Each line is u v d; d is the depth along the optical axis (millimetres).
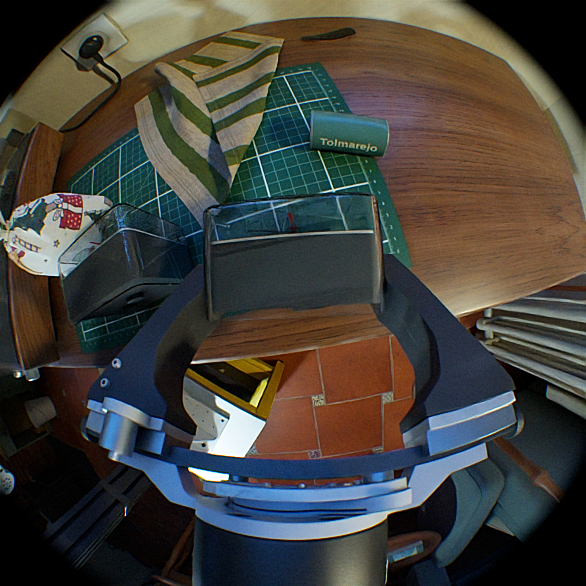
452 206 166
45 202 113
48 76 93
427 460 51
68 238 144
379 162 171
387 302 101
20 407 1087
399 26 148
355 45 162
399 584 805
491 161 155
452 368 64
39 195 171
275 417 998
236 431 521
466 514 374
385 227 170
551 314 350
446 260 169
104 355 208
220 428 515
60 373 1172
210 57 179
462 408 54
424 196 168
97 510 166
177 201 187
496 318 707
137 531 1241
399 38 152
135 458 58
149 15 101
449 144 161
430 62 151
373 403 951
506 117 143
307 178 175
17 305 144
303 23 165
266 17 167
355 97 169
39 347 170
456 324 75
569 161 197
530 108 128
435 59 149
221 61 178
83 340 207
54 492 792
